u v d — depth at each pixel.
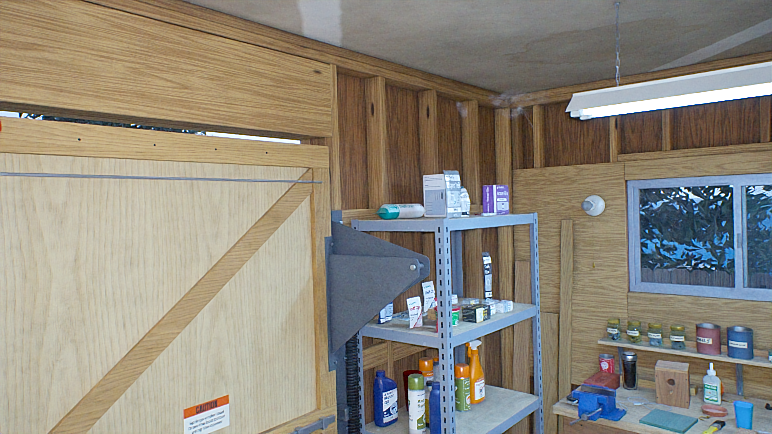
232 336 1.844
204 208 1.769
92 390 1.496
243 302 1.878
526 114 3.426
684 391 2.539
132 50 1.602
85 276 1.495
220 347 1.809
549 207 3.258
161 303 1.656
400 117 2.702
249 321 1.897
